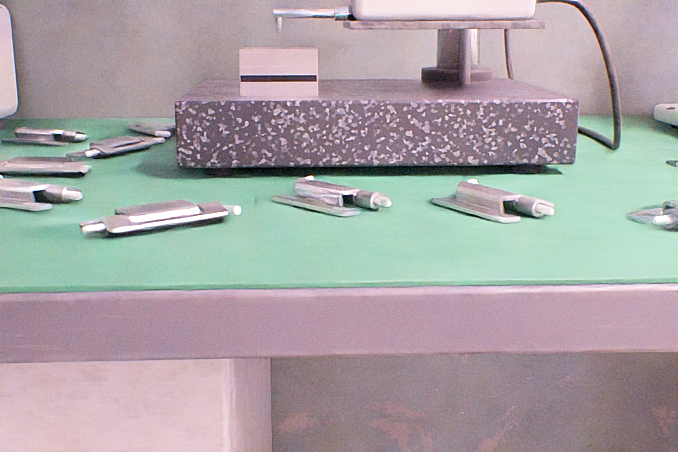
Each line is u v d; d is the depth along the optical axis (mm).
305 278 413
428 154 666
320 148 661
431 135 663
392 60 1064
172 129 896
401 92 717
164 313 404
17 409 443
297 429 1168
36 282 408
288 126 657
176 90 1061
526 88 752
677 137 880
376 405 1165
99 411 445
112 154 768
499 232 500
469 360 1157
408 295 407
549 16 1061
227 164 661
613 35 1069
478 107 660
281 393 1155
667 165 719
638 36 1071
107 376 441
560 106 662
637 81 1083
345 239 485
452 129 663
